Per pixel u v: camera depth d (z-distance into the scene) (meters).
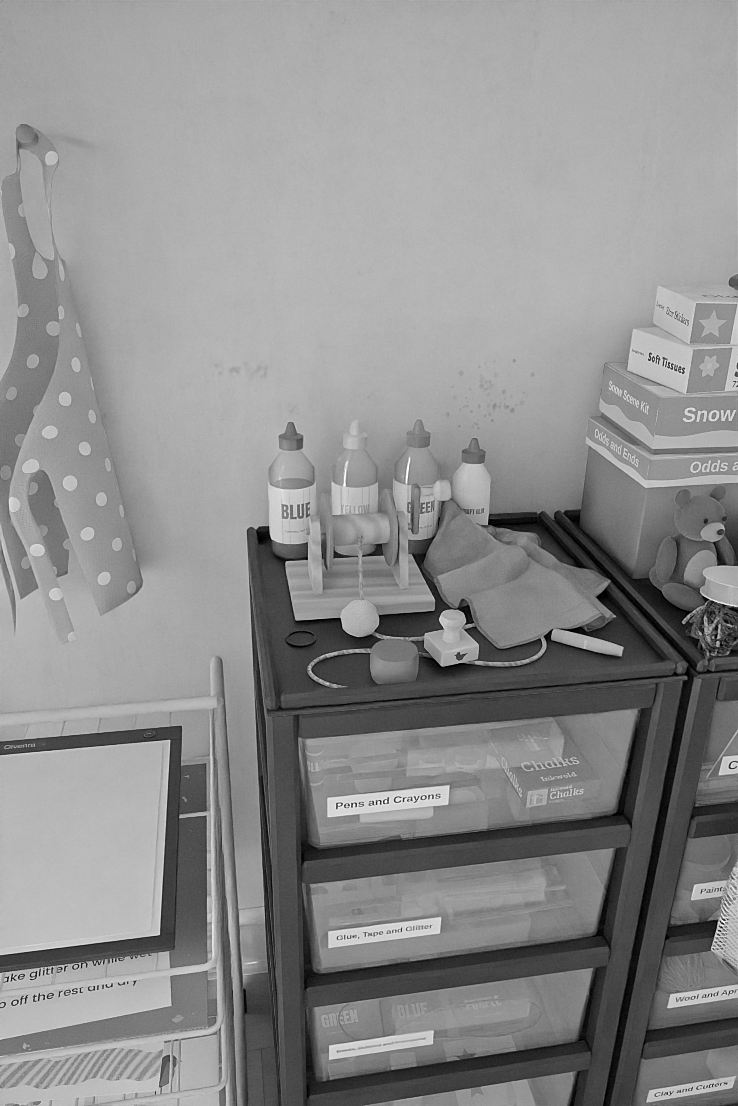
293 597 0.938
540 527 1.165
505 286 1.079
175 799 0.997
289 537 1.045
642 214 1.072
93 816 0.969
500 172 1.024
